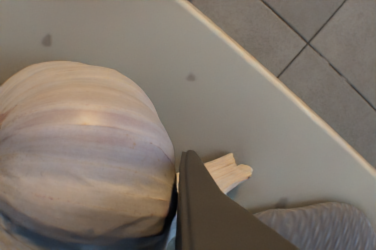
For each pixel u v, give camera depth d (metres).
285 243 0.058
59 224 0.077
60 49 0.124
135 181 0.083
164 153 0.090
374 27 0.912
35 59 0.125
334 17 0.903
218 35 0.125
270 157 0.137
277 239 0.059
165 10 0.123
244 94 0.131
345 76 0.940
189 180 0.083
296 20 0.902
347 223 0.138
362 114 0.967
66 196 0.077
